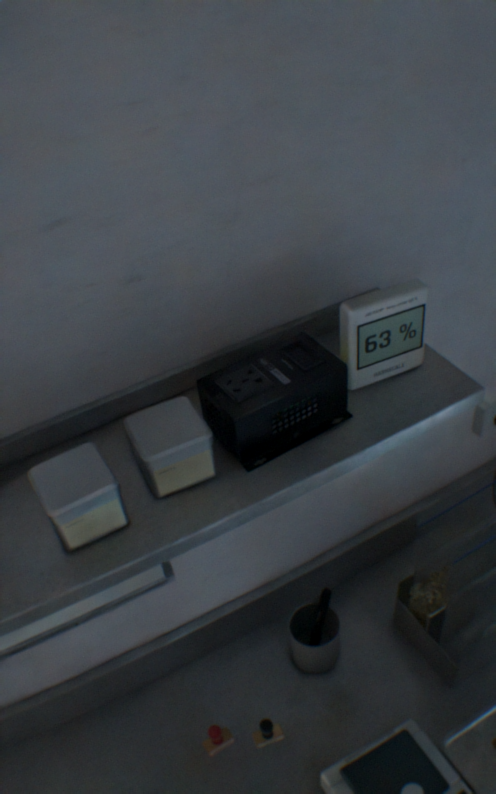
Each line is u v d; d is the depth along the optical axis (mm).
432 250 852
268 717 991
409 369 754
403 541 1193
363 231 780
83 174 587
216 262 707
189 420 640
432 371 746
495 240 902
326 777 833
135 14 528
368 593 1144
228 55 587
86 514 588
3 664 893
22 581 586
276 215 710
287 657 1068
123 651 1006
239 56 592
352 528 1120
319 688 1019
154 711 1017
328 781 829
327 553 1113
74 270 634
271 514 990
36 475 605
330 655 1012
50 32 504
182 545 611
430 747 844
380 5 626
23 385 675
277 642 1092
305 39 612
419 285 687
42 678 951
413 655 1042
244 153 652
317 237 752
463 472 1205
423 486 1160
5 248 589
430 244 845
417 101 713
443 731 934
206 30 564
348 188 735
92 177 593
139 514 634
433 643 983
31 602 567
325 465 657
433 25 666
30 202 577
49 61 518
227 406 644
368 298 677
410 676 1014
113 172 599
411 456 1088
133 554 599
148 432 633
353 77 660
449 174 795
